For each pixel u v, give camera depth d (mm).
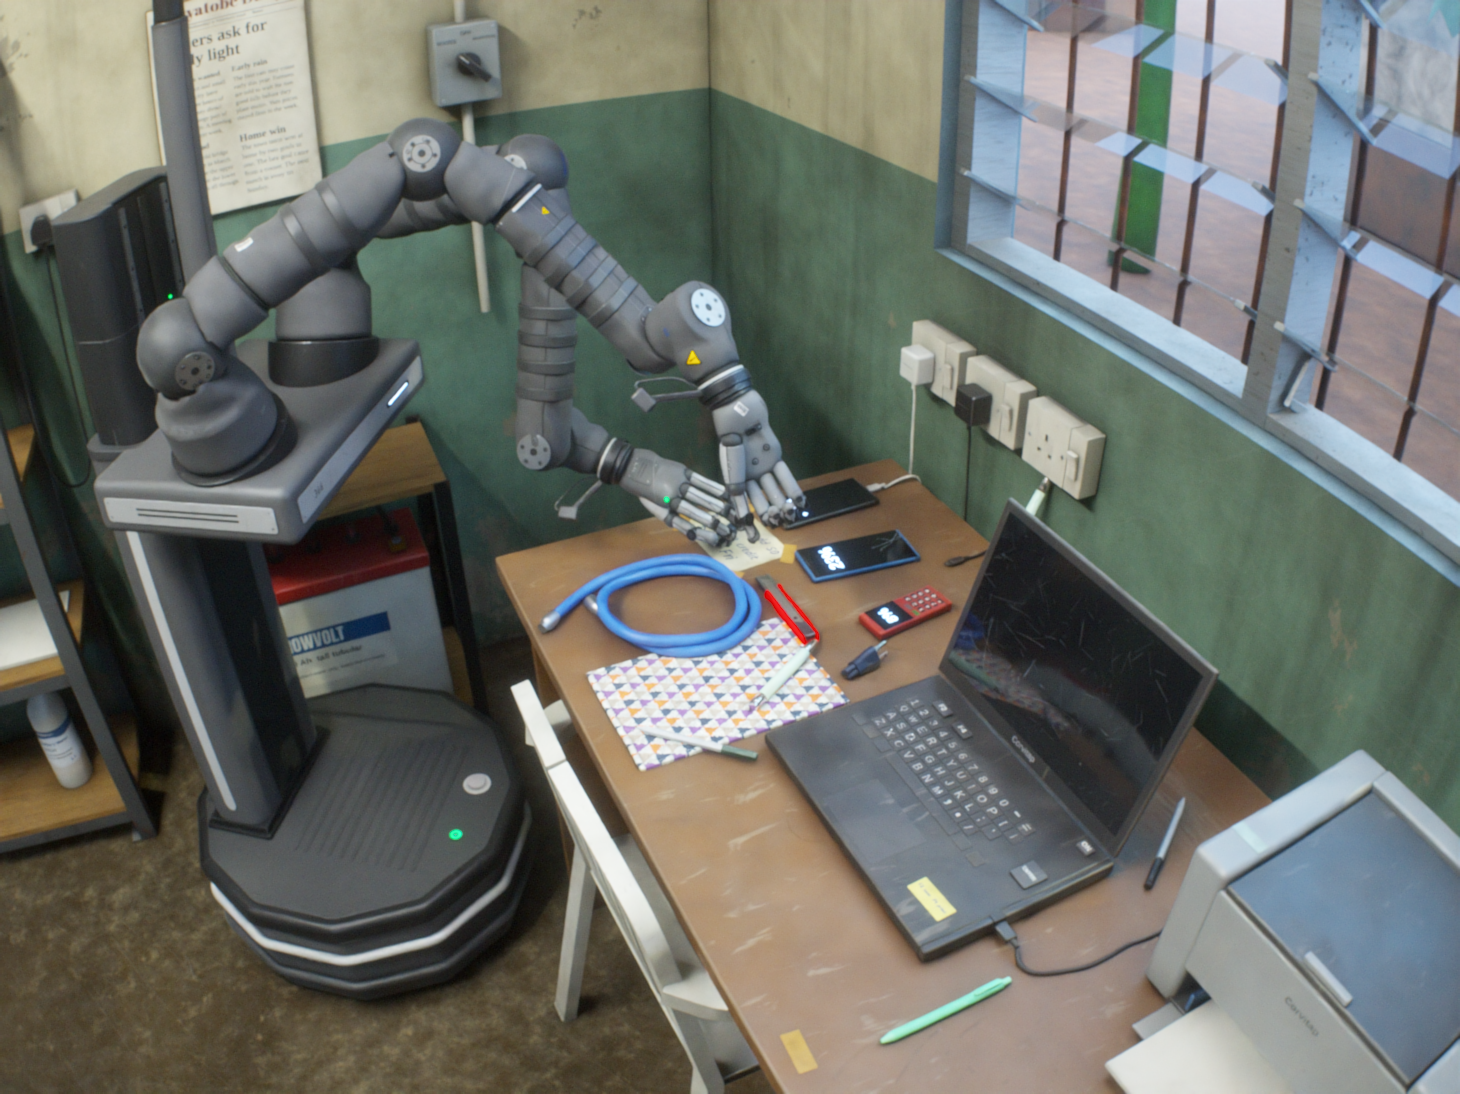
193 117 1233
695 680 1341
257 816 1773
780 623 1429
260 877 1706
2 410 1834
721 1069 1256
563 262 1258
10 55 1501
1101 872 1063
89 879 1972
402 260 2078
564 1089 1668
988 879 1060
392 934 1693
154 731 2338
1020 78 1463
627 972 1869
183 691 1619
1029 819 1123
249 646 1712
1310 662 1113
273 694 1798
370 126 1915
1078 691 1117
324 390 1479
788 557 1557
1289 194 1012
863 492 1679
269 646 1779
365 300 1536
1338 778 913
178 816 2140
